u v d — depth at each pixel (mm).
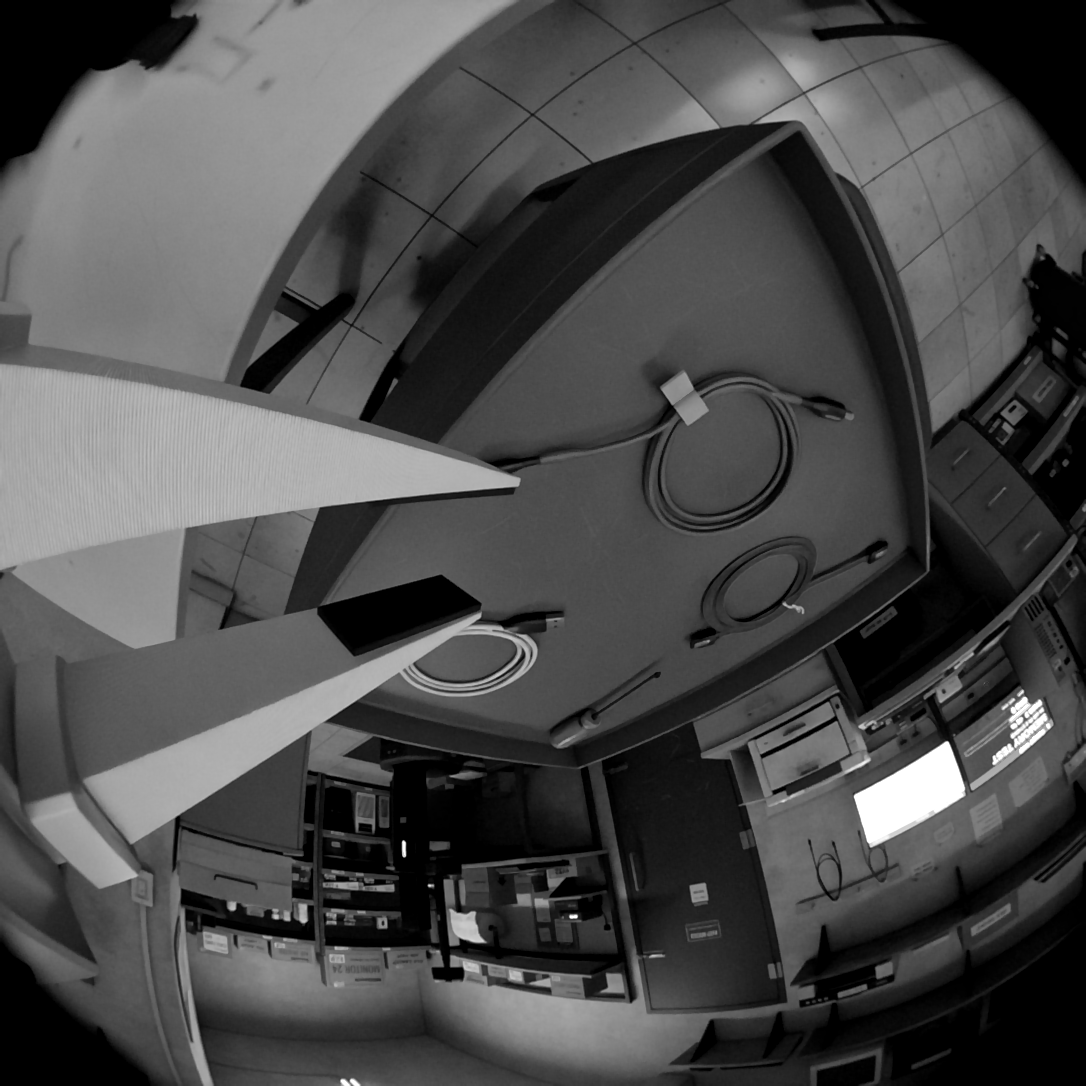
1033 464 731
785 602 300
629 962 1627
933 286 694
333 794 3165
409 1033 1997
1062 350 588
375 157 507
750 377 157
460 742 395
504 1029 1747
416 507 199
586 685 368
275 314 707
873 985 555
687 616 303
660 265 127
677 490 210
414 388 251
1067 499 795
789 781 1234
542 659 321
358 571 226
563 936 2010
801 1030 708
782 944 1153
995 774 745
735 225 113
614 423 178
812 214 101
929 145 324
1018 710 766
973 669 1113
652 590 272
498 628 270
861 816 1160
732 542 247
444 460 59
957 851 781
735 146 77
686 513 219
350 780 3411
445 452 65
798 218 107
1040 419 735
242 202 74
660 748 2288
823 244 113
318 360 815
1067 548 537
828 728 1215
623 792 2322
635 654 336
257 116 52
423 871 1737
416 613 78
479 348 162
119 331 87
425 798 2078
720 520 231
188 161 53
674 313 141
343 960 2094
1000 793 742
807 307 137
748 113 446
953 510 1011
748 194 102
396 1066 1301
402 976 2521
